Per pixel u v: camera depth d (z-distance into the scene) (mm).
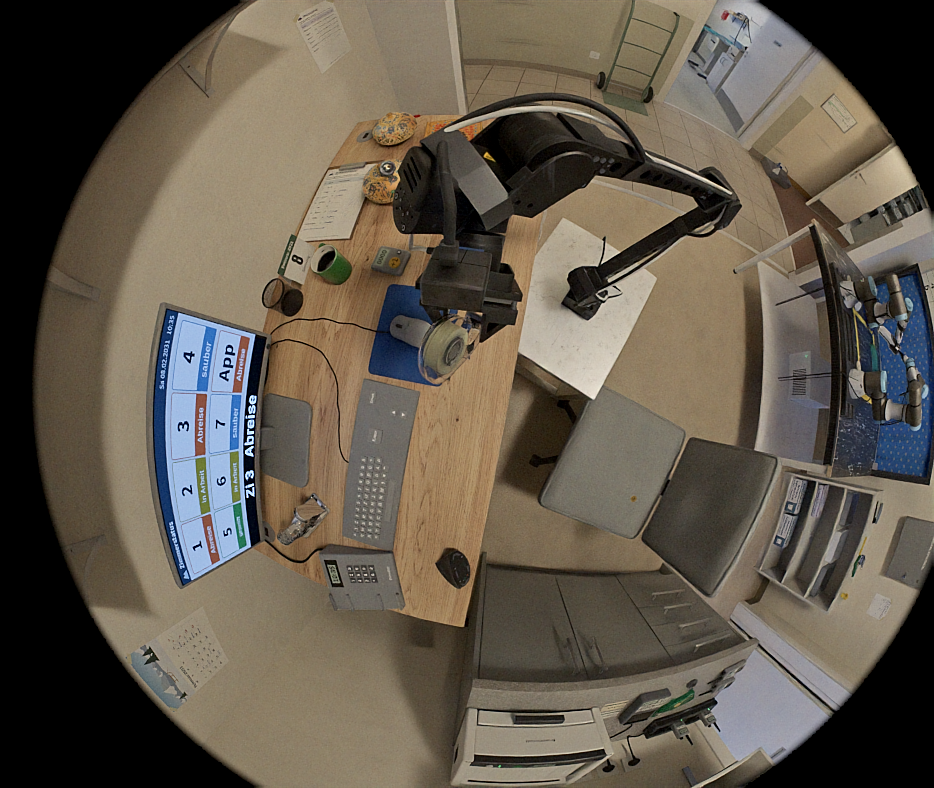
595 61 1263
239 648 410
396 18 343
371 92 654
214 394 383
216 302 463
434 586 643
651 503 929
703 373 1410
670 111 1500
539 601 988
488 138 186
